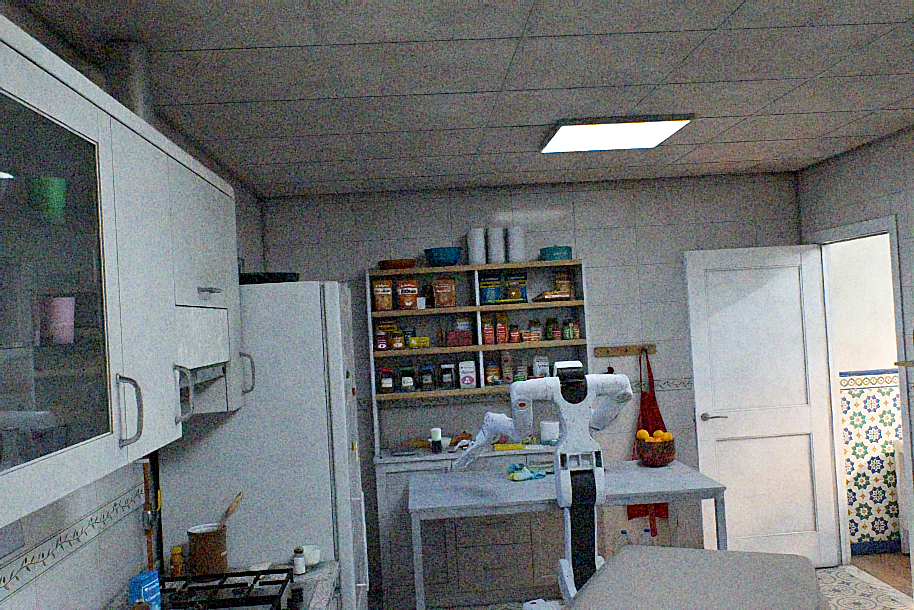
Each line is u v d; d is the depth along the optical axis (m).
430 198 5.457
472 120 3.614
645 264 5.528
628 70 2.993
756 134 4.279
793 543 5.315
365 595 3.385
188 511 2.883
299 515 2.904
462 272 5.458
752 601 2.069
